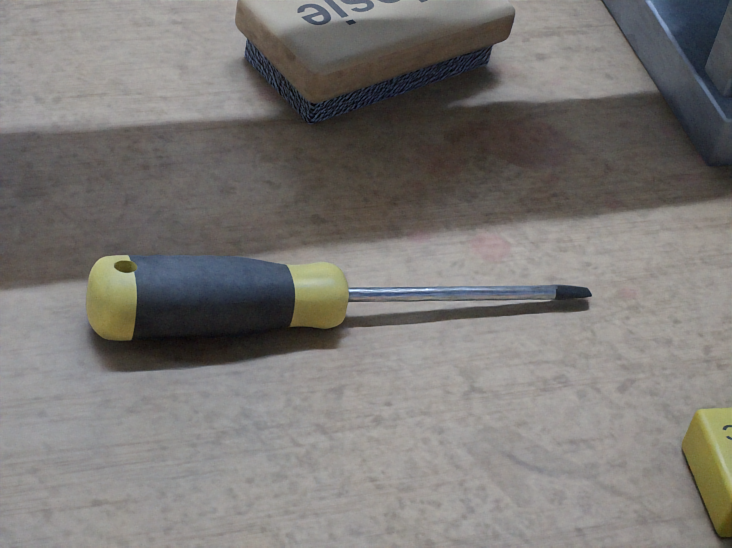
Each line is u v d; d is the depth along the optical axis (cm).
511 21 86.5
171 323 71.0
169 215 77.8
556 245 80.4
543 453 71.6
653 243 81.5
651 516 70.2
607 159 85.2
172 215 77.9
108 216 77.2
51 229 76.1
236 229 77.9
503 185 82.7
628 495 70.7
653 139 86.8
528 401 73.4
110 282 70.0
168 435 69.2
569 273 79.2
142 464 68.0
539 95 87.9
